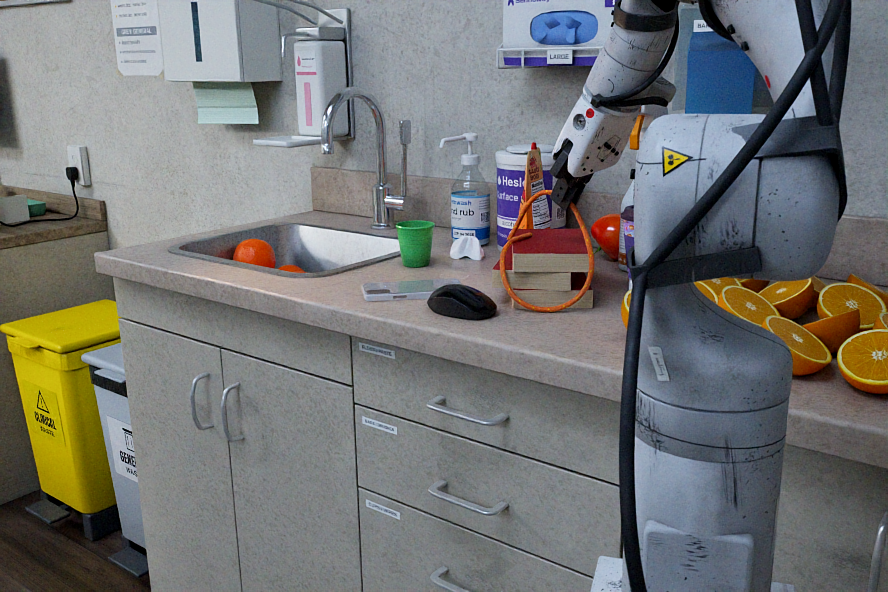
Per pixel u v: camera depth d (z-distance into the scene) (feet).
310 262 5.894
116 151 8.127
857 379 2.830
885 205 4.160
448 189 5.701
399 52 5.784
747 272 1.481
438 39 5.564
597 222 4.757
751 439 1.584
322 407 4.336
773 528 1.692
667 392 1.603
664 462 1.640
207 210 7.464
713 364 1.550
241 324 4.597
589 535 3.481
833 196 1.458
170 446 5.316
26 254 7.916
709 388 1.558
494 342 3.459
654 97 3.478
